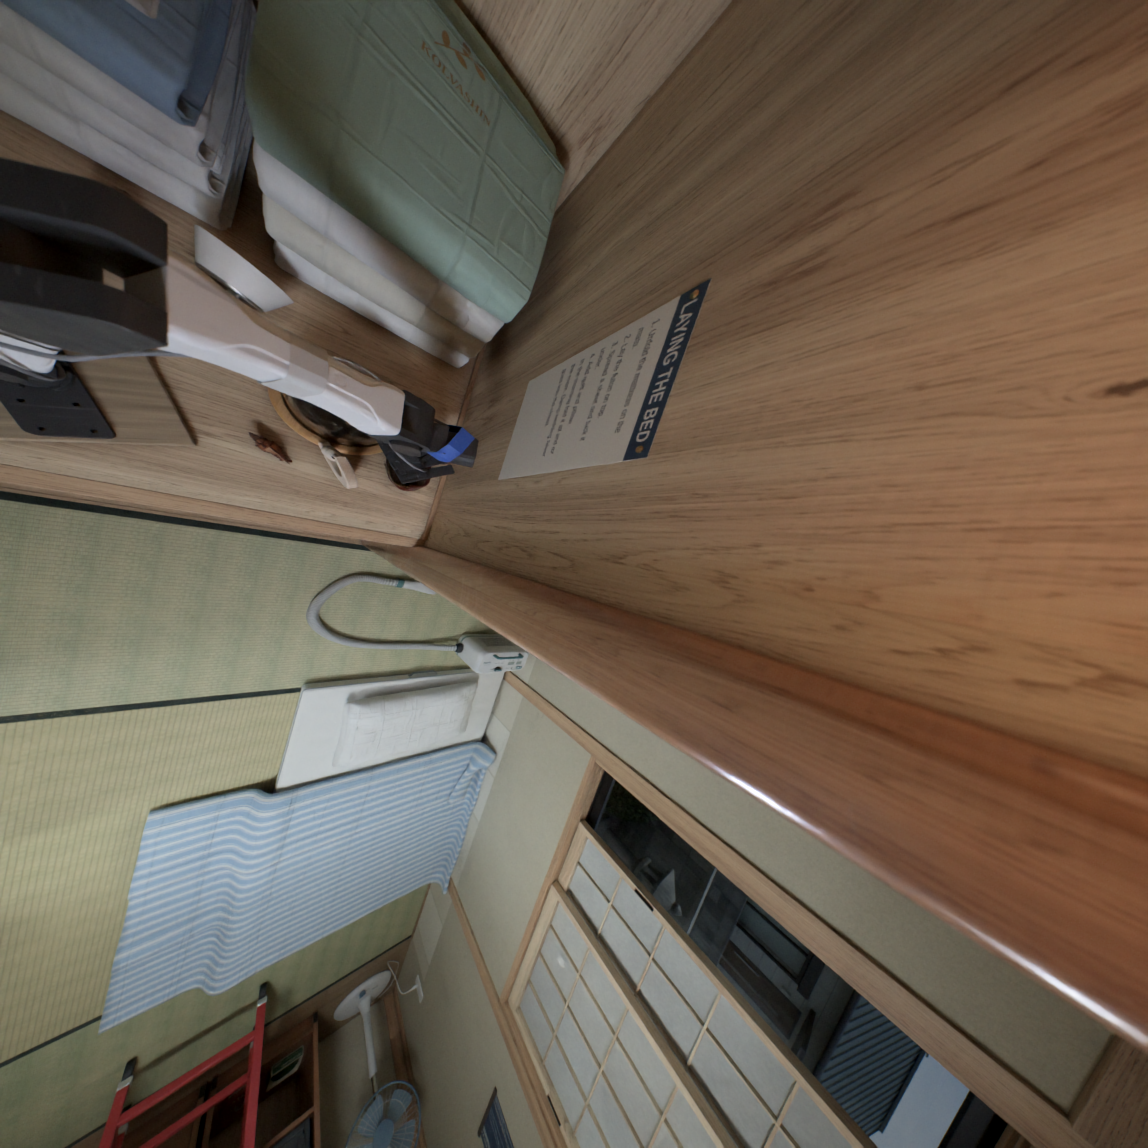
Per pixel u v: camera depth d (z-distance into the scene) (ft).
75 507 2.850
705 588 0.737
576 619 0.923
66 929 3.603
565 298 1.514
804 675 0.537
